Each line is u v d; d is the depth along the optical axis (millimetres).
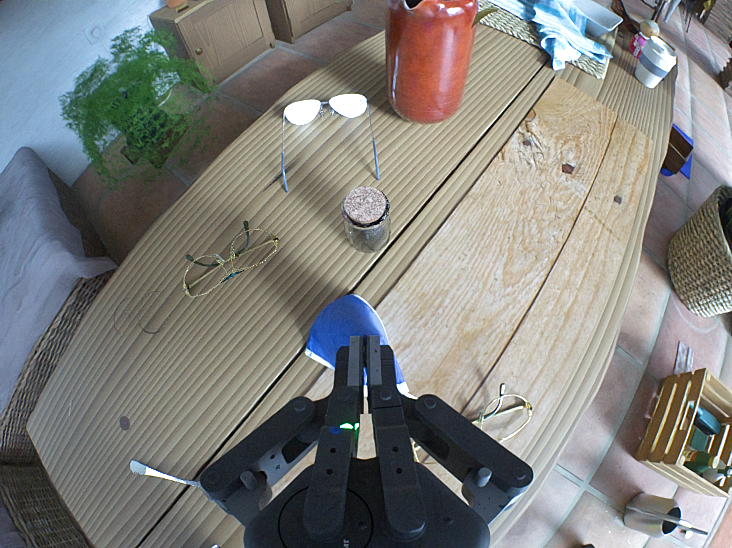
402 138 502
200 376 381
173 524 306
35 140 926
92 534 284
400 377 235
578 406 348
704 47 1788
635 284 949
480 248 426
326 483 100
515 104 528
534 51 600
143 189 1174
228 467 107
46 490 668
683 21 2008
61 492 305
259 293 419
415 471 103
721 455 604
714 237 693
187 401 370
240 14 1168
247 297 417
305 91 555
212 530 307
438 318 395
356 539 87
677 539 583
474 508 99
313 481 100
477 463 111
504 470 105
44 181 802
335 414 132
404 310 401
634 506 599
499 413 349
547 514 715
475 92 541
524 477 101
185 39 1044
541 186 459
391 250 432
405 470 104
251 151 507
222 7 1065
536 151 484
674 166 1065
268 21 1306
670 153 1053
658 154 490
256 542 83
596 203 446
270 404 368
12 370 576
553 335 380
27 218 646
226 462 109
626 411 803
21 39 579
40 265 594
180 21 964
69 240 707
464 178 469
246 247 435
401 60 390
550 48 587
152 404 367
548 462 326
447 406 134
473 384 365
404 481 100
